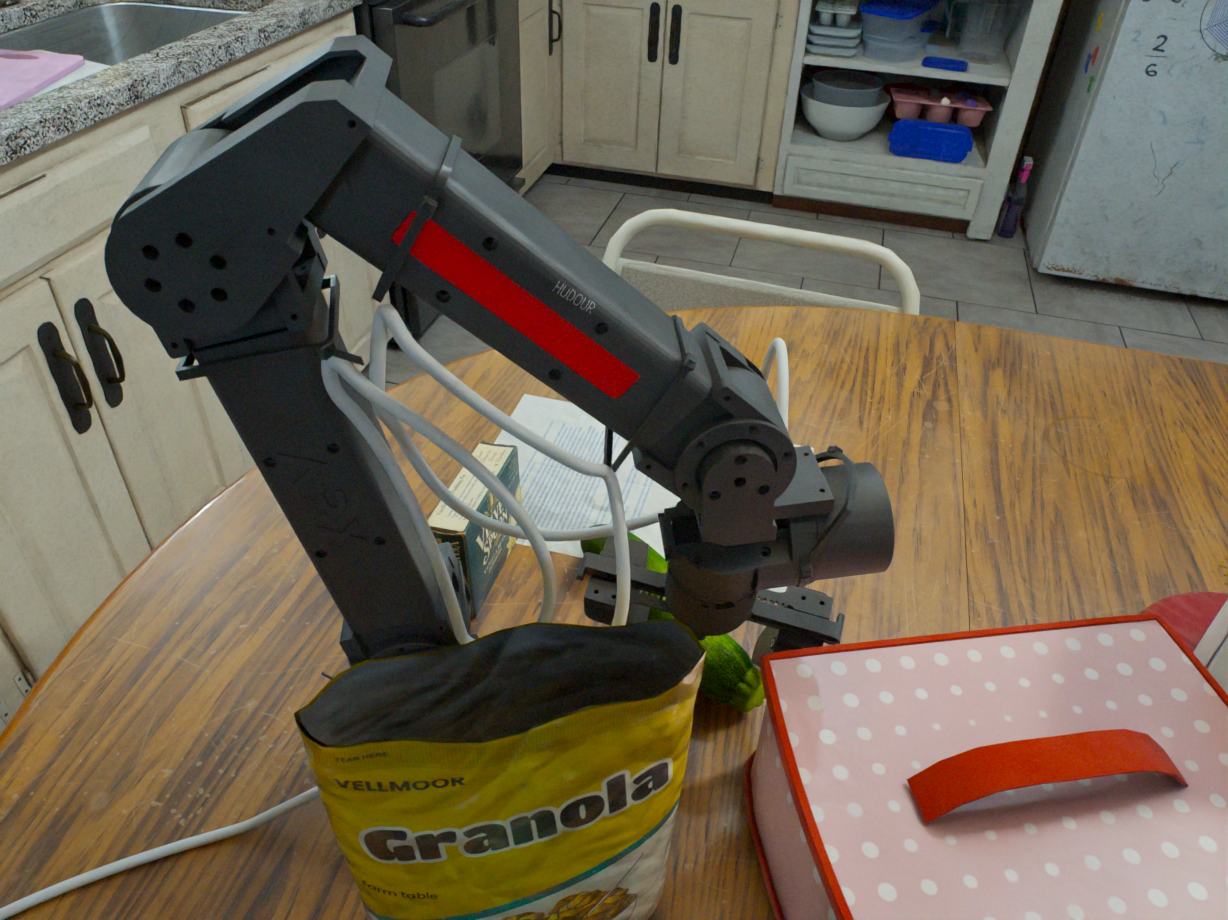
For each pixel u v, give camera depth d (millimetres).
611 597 587
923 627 702
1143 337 2578
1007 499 826
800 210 3212
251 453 407
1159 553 775
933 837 455
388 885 406
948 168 2931
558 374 400
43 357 1244
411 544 466
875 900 426
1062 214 2660
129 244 323
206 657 661
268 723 619
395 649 489
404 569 459
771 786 513
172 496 1578
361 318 2114
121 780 581
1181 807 469
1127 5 2319
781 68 2910
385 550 449
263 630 683
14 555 1259
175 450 1557
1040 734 505
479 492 679
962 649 549
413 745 346
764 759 530
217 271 332
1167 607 695
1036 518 807
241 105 360
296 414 394
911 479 845
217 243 326
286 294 356
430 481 445
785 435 424
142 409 1463
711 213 3175
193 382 1573
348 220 343
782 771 499
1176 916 422
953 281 2818
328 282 417
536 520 787
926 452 878
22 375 1217
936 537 783
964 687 528
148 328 1436
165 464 1541
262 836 555
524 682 414
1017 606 722
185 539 757
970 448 886
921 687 527
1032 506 820
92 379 1340
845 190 3049
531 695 422
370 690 382
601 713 362
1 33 1615
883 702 518
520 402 926
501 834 390
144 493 1500
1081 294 2772
